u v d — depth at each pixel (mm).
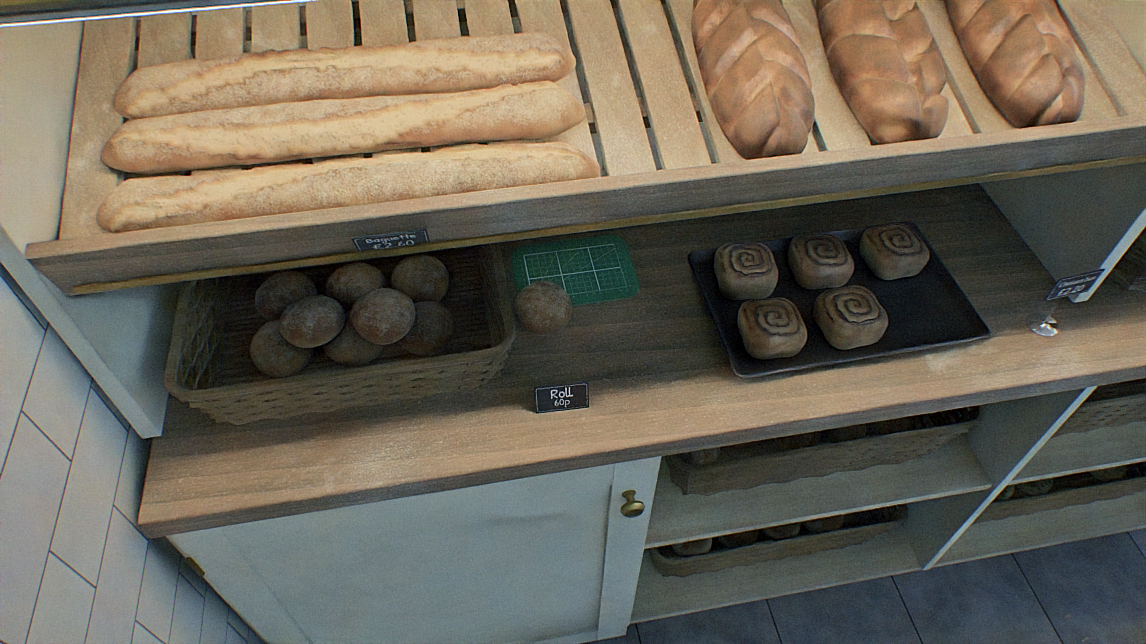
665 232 1233
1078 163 917
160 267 787
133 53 917
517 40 877
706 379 1052
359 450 979
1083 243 1108
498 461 970
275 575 1104
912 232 1172
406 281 1092
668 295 1148
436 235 823
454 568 1196
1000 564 1801
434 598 1272
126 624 900
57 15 587
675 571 1600
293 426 1001
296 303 1009
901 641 1690
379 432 996
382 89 871
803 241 1153
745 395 1036
